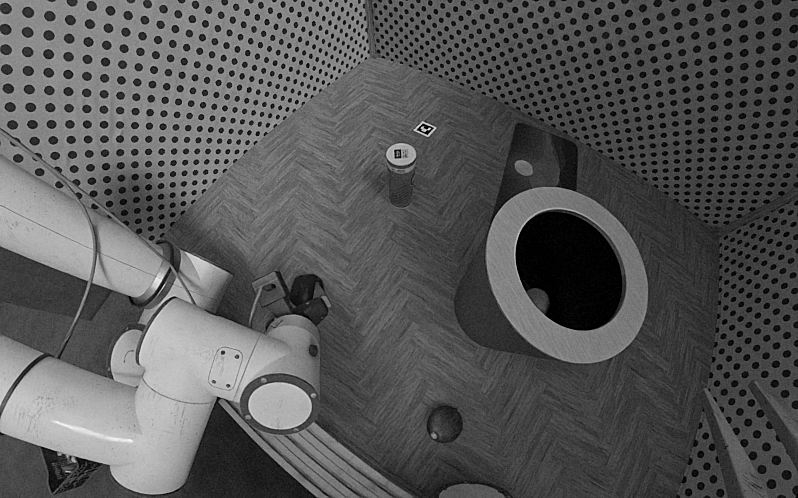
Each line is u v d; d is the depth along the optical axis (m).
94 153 0.416
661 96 0.515
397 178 0.570
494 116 0.839
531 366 0.516
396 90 0.908
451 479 0.430
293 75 0.779
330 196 0.712
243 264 0.635
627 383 0.481
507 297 0.282
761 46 0.274
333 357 0.540
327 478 0.406
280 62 0.708
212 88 0.583
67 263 0.208
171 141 0.567
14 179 0.149
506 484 0.418
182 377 0.187
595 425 0.451
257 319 0.576
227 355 0.210
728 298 0.506
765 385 0.309
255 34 0.587
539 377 0.505
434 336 0.553
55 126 0.323
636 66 0.507
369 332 0.561
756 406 0.306
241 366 0.213
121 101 0.414
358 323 0.569
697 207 0.641
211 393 0.207
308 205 0.702
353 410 0.494
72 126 0.352
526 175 0.727
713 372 0.452
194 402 0.191
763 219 0.468
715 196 0.573
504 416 0.477
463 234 0.653
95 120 0.386
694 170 0.577
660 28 0.404
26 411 0.104
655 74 0.487
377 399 0.502
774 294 0.371
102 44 0.324
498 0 0.594
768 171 0.411
